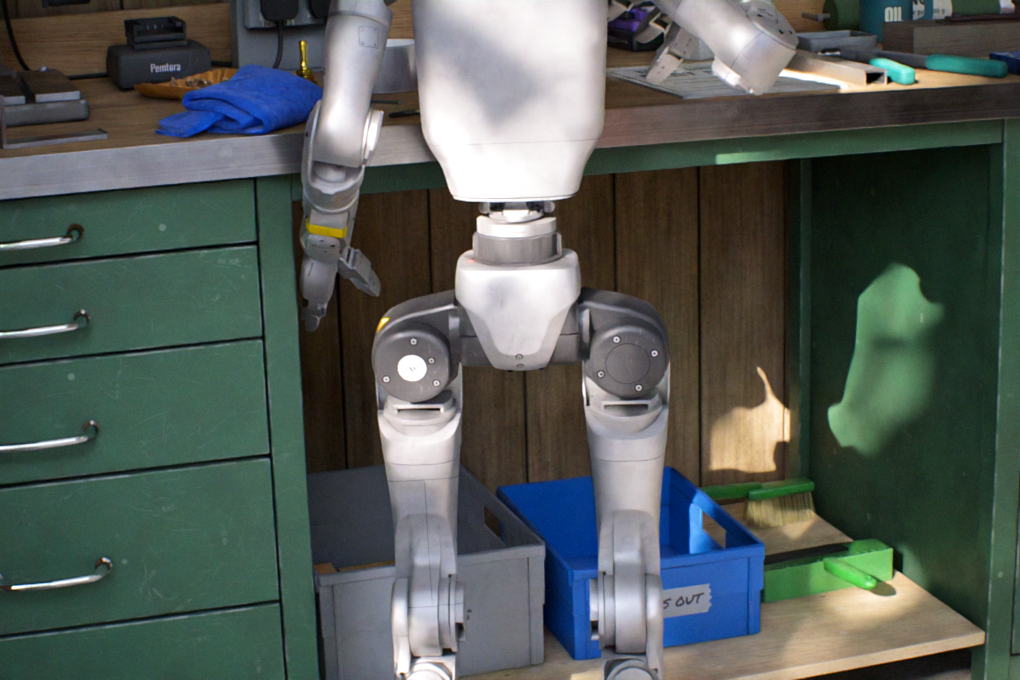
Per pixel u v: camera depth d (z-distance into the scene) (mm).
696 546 2951
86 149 2167
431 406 2260
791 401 3248
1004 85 2486
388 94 2512
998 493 2657
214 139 2202
